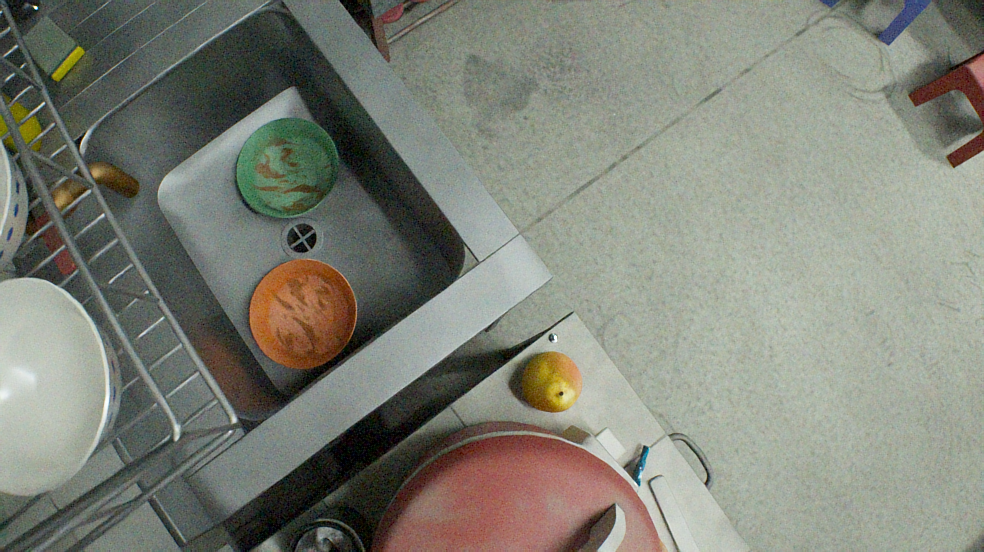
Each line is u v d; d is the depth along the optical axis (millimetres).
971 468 1588
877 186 1693
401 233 1006
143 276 345
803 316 1624
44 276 683
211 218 995
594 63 1696
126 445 632
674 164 1665
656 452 764
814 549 1535
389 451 748
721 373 1590
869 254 1661
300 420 728
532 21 1705
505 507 499
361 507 736
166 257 851
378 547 512
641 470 734
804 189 1677
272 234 999
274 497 975
